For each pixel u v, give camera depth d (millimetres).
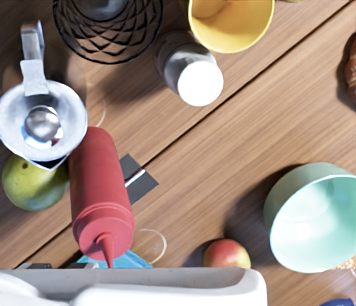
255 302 153
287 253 624
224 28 468
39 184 476
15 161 484
